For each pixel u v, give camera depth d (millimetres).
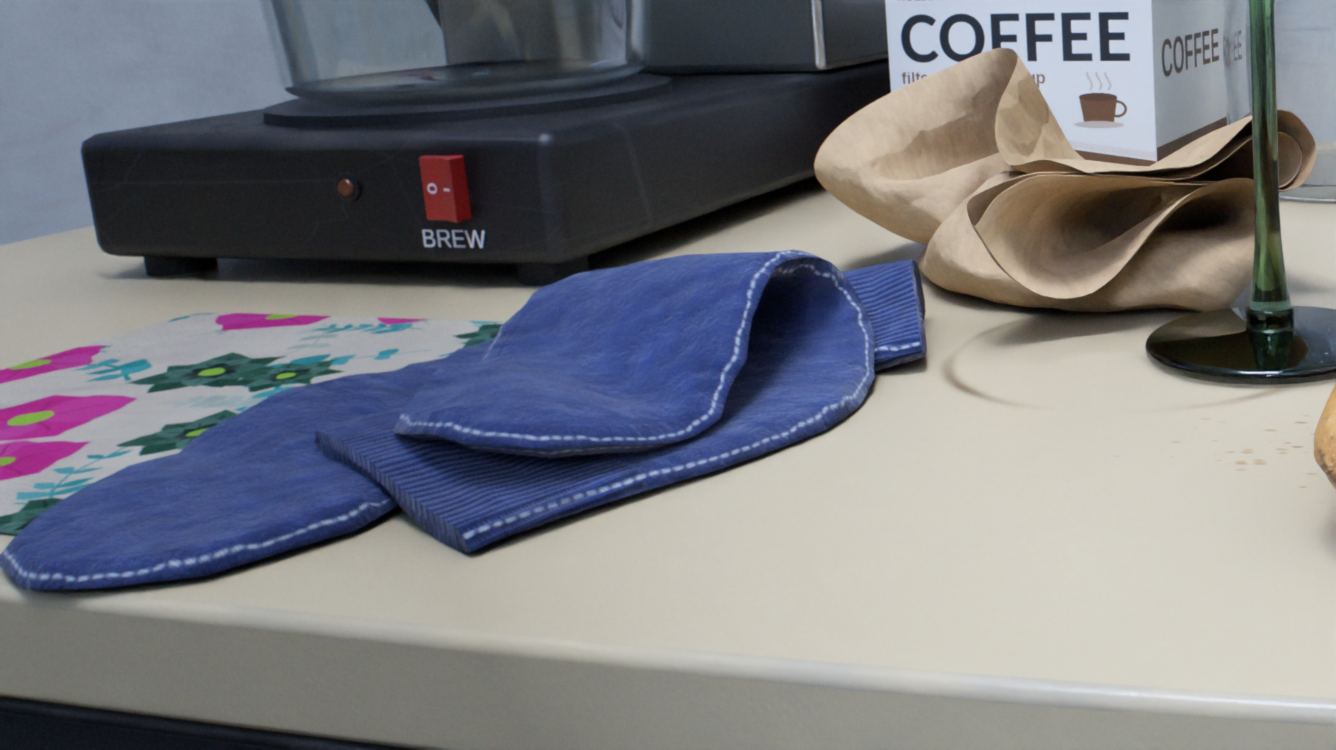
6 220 946
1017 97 477
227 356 390
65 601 241
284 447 294
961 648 226
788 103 619
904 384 366
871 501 288
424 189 466
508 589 246
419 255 476
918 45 656
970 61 492
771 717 222
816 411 327
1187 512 281
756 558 260
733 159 574
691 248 538
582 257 485
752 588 247
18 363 389
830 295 374
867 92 697
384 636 231
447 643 229
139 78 904
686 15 654
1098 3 634
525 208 465
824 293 373
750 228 576
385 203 472
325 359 388
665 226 530
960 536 270
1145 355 390
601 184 487
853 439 324
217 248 487
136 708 243
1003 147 452
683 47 658
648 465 291
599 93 534
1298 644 227
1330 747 209
